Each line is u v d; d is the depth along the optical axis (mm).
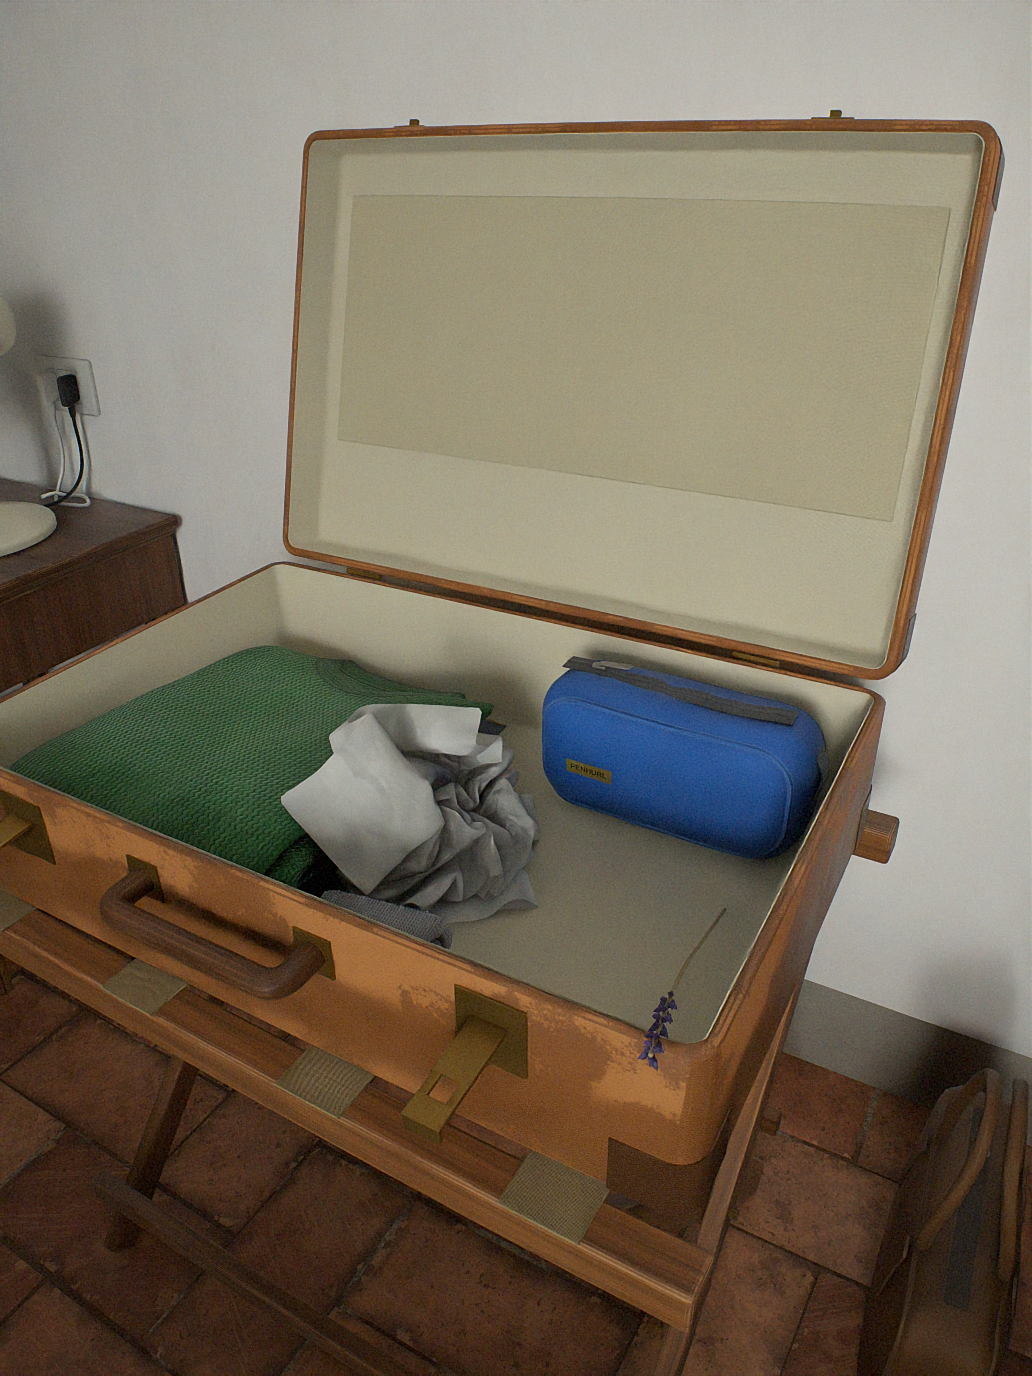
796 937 617
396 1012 571
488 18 905
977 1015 1084
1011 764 949
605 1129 523
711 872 770
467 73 937
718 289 830
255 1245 1031
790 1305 968
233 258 1170
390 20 952
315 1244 1033
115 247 1258
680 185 834
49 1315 961
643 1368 918
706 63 830
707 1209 802
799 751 724
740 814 744
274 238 1129
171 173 1164
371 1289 989
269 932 601
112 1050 1263
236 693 886
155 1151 1022
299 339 990
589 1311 967
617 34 855
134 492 1437
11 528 1284
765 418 832
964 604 911
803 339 805
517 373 931
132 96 1146
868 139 731
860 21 761
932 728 976
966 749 967
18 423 1511
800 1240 1028
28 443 1518
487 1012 526
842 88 787
